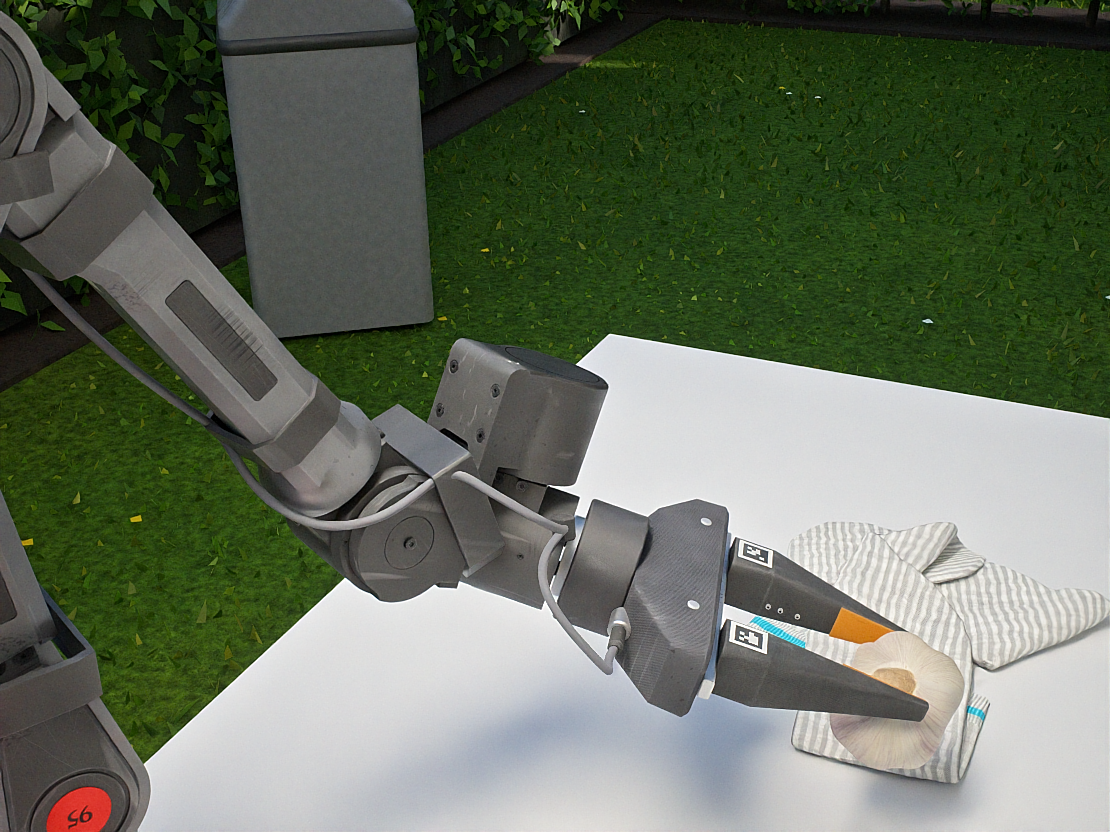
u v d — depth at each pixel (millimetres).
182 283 545
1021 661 855
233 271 3418
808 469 1065
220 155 3545
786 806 751
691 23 5694
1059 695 826
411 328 3096
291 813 754
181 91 3381
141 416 2754
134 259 529
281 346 588
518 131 4407
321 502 621
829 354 2933
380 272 3003
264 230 2912
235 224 3664
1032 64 4994
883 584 882
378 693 841
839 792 759
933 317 3087
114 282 531
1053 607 874
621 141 4290
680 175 3990
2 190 471
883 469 1062
